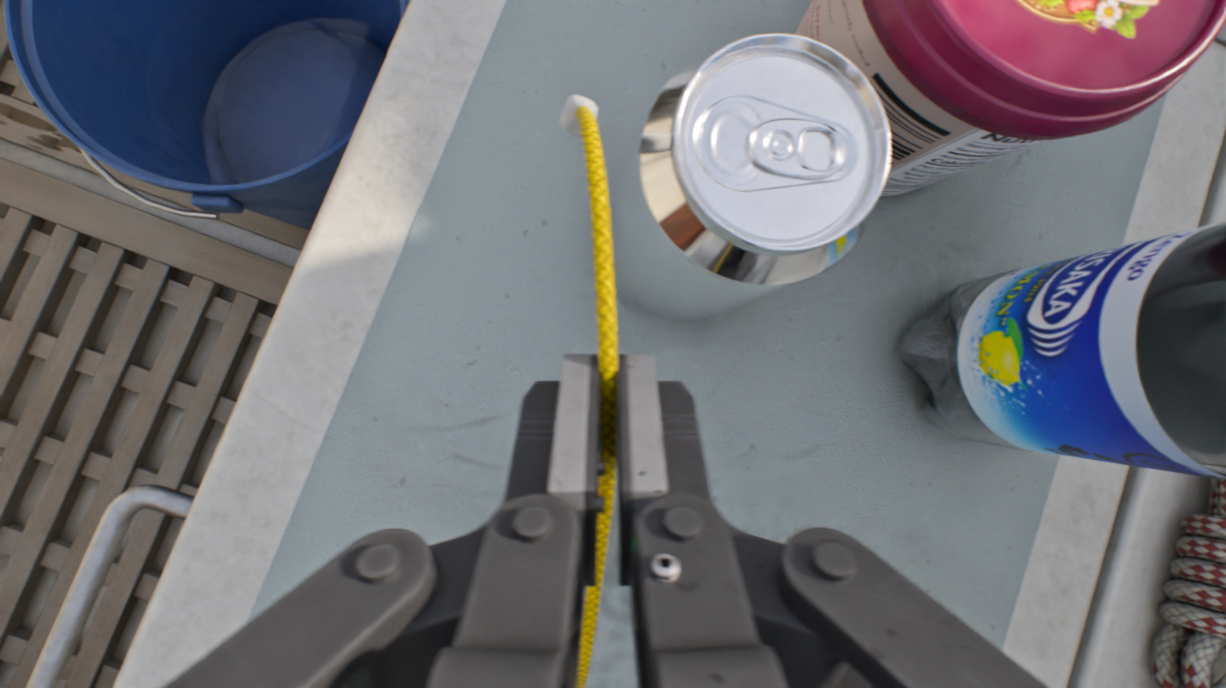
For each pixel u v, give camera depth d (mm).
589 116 131
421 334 261
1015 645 281
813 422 277
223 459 251
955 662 68
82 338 587
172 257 599
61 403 590
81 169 628
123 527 259
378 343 259
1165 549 292
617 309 271
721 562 78
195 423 592
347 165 264
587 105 152
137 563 579
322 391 257
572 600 77
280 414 255
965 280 288
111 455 598
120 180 599
